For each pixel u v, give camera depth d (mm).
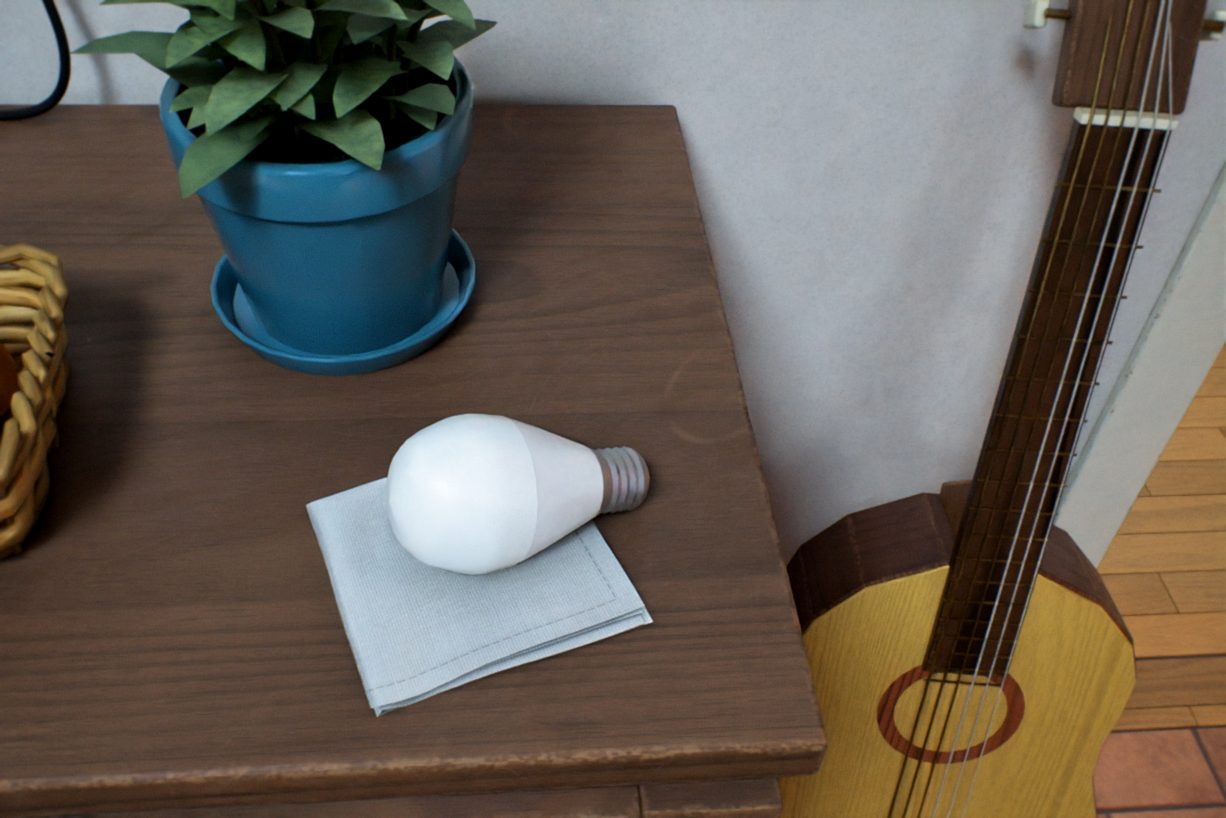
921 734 889
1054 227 670
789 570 913
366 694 400
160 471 475
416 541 408
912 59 726
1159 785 1335
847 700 875
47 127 658
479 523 403
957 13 707
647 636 428
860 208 805
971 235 830
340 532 451
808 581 872
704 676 417
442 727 397
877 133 763
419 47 448
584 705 406
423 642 419
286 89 417
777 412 945
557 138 675
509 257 591
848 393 936
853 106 747
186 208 608
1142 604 1522
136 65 688
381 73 447
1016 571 797
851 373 920
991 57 730
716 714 406
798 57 719
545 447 425
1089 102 644
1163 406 962
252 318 541
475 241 599
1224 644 1482
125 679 405
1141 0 627
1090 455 999
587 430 504
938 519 852
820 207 802
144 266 571
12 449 403
